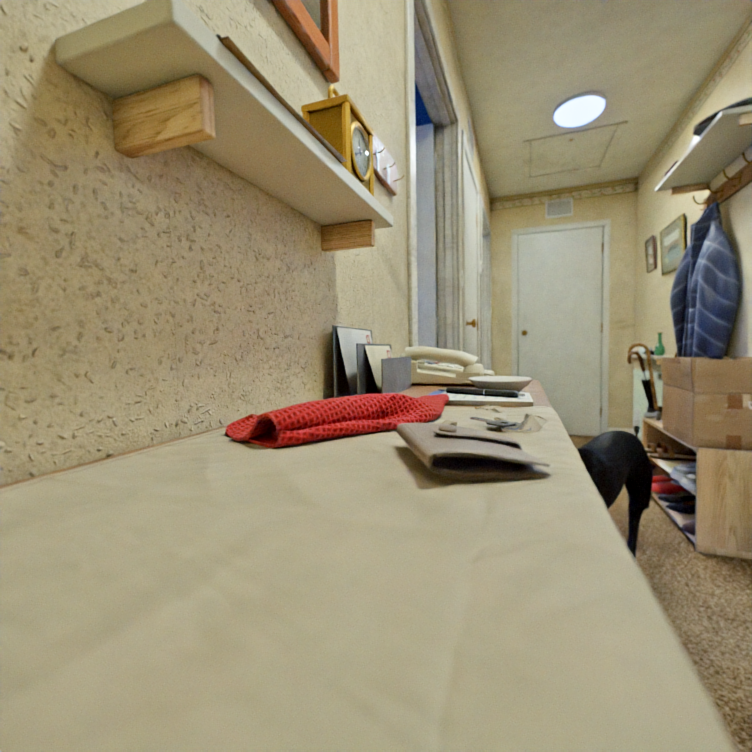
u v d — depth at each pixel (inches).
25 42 10.32
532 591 4.77
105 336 12.20
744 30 73.38
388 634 4.19
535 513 6.95
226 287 17.17
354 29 30.21
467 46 77.84
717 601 52.99
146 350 13.52
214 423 16.52
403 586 5.03
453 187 76.82
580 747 2.90
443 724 3.20
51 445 10.84
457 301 78.24
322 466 10.34
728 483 63.54
